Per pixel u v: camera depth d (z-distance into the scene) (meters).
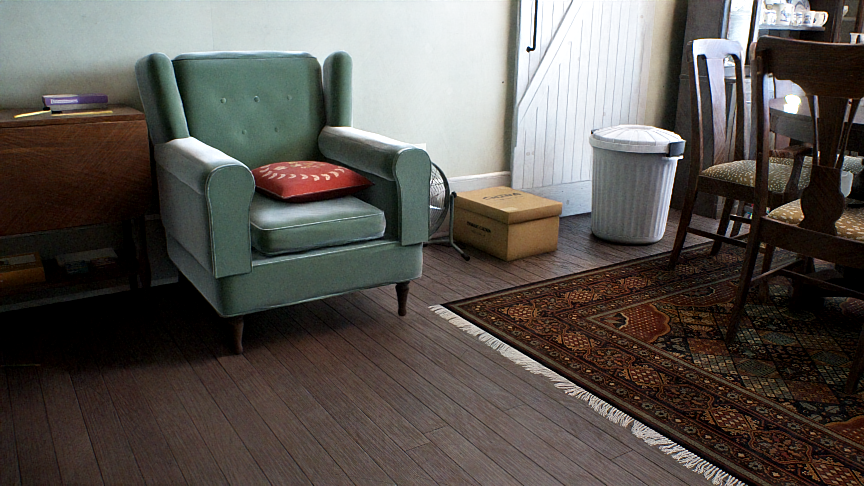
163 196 2.529
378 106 3.226
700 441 1.804
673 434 1.834
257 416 1.905
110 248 2.676
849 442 1.801
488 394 2.040
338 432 1.837
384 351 2.301
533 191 3.768
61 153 2.185
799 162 2.441
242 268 2.137
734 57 3.049
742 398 2.015
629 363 2.223
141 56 2.627
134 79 2.635
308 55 2.793
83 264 2.461
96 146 2.235
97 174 2.258
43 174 2.172
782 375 2.156
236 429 1.842
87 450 1.735
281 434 1.823
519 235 3.210
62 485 1.600
